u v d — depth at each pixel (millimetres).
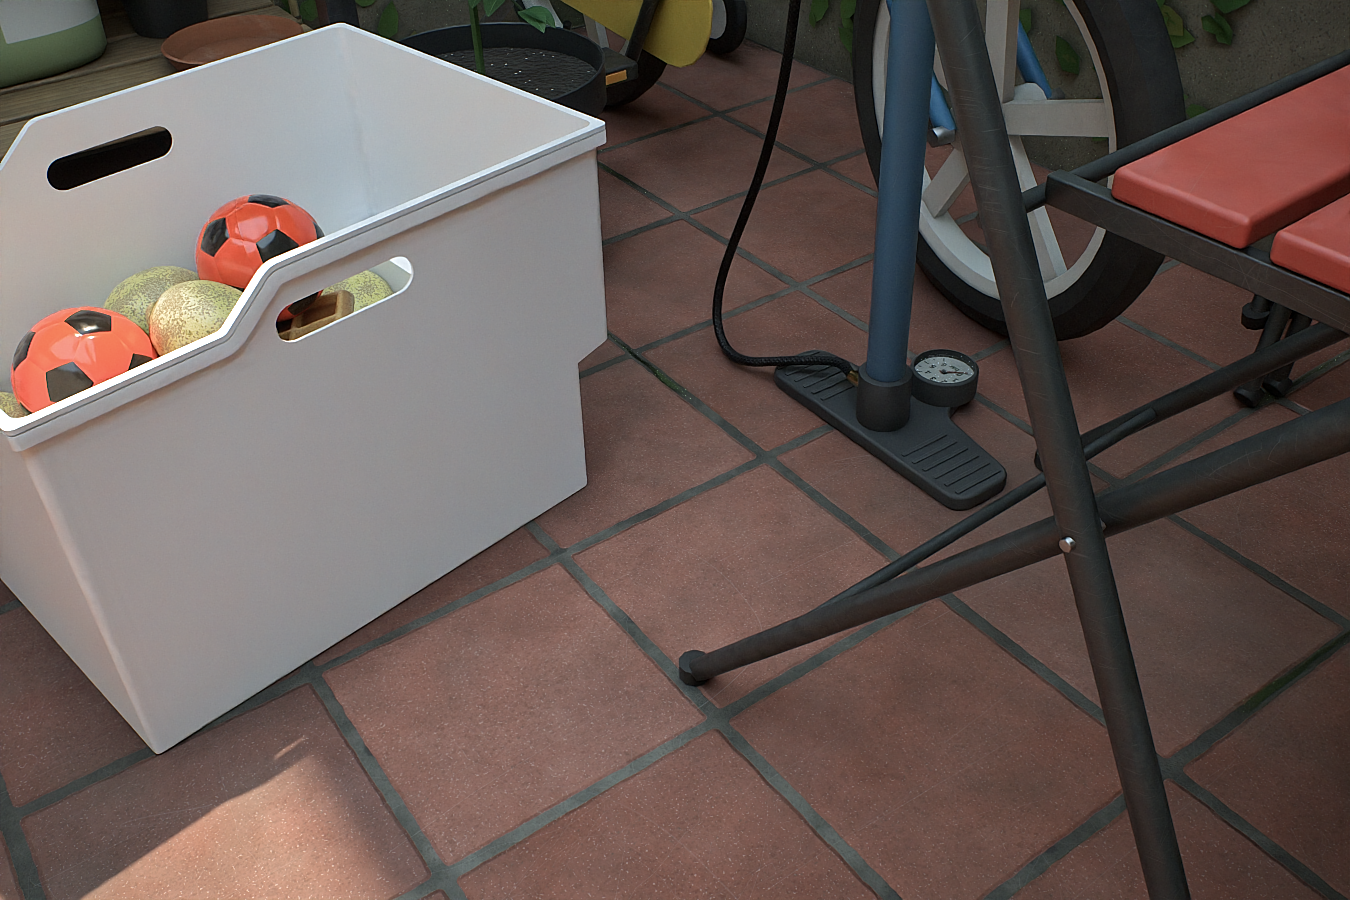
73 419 680
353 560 880
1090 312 1052
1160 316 1215
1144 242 450
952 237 1221
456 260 834
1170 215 437
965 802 779
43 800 804
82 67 1300
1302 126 471
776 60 1782
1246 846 748
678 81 1731
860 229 1375
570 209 890
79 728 850
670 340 1210
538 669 879
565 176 873
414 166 1068
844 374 1130
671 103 1671
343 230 760
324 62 1058
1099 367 1150
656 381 1155
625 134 1596
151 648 787
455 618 921
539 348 926
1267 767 793
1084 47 1377
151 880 754
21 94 1246
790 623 728
